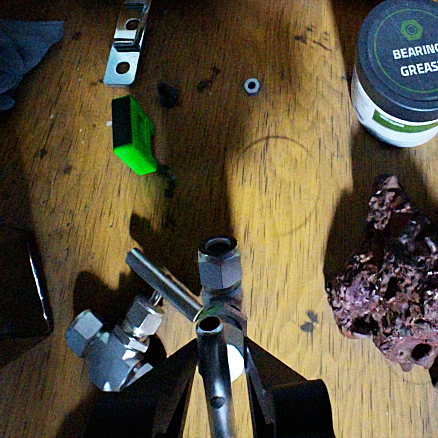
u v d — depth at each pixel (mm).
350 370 256
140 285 272
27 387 242
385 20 293
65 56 345
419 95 269
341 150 320
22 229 282
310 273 282
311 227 295
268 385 139
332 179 311
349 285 251
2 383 242
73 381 244
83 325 238
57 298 264
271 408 123
